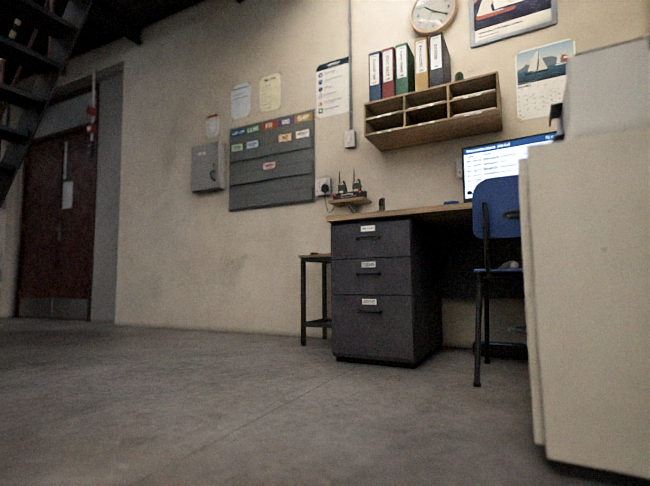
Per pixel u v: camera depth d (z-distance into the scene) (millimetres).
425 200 2501
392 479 795
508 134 2306
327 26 2947
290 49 3091
